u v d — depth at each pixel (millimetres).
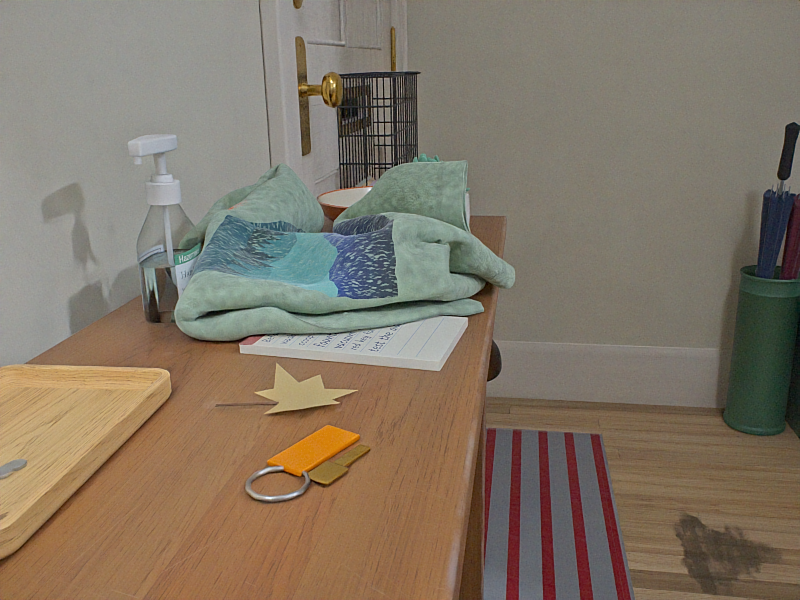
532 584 1510
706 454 2003
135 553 309
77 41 610
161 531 323
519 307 2286
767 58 1987
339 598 280
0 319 529
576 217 2182
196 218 836
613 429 2146
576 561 1577
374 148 1777
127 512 338
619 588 1495
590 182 2147
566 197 2170
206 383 474
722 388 2247
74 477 349
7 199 532
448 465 371
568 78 2076
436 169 702
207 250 584
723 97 2030
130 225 697
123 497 350
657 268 2188
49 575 297
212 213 698
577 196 2164
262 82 1032
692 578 1529
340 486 355
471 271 607
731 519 1721
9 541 305
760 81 2006
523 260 2242
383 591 284
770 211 1905
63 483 340
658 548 1622
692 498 1804
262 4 1008
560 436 2100
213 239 596
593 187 2150
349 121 1561
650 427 2154
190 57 811
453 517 329
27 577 297
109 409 428
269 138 1060
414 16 2092
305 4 1264
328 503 341
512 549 1619
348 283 537
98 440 370
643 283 2207
